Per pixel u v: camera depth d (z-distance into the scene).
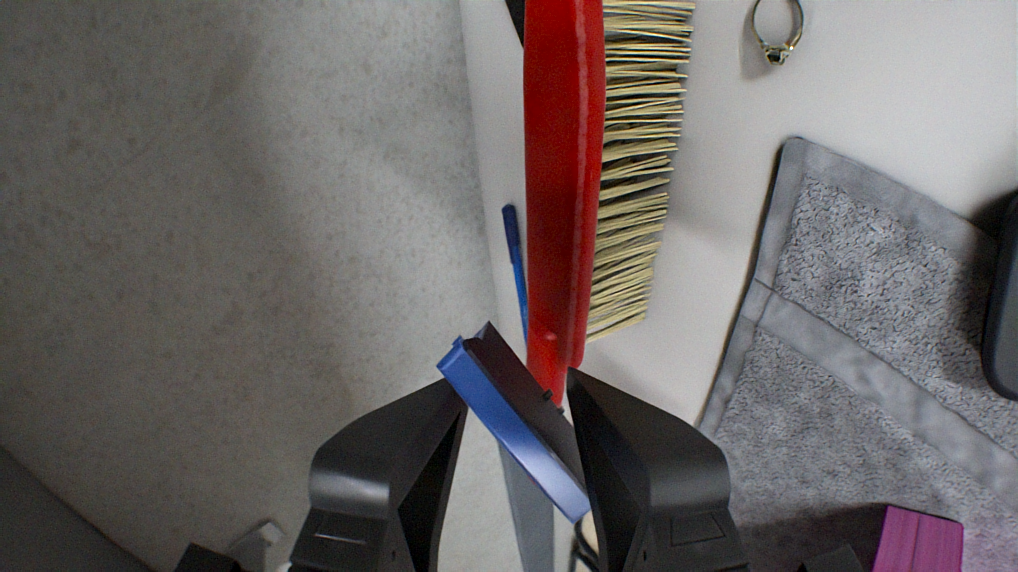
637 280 0.197
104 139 0.124
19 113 0.083
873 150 0.084
